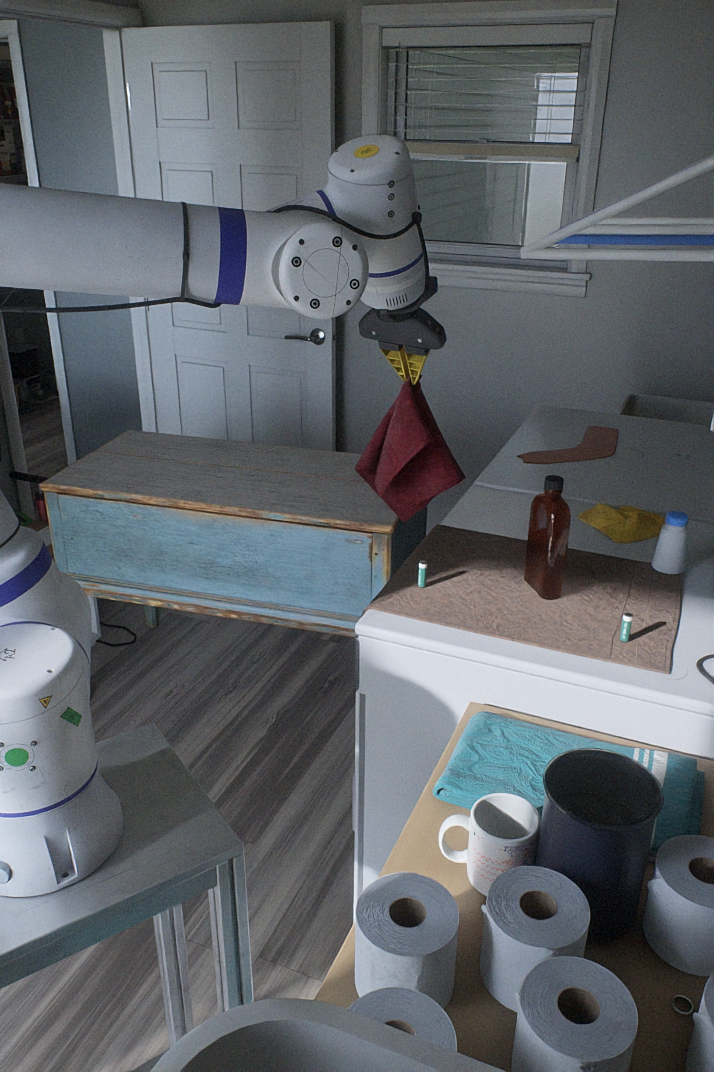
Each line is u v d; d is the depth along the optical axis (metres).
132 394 4.360
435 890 0.940
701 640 1.444
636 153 2.913
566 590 1.584
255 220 0.912
